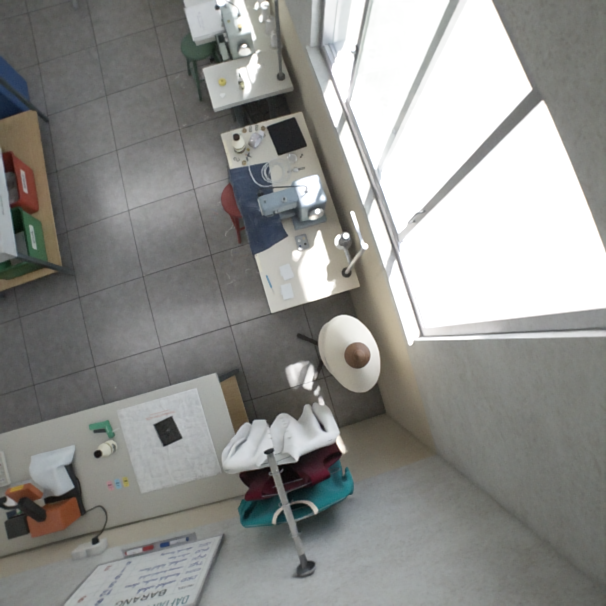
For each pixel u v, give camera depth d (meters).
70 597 1.279
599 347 0.577
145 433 1.984
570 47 0.469
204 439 1.982
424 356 1.551
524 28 0.531
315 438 1.333
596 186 0.498
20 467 1.957
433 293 1.670
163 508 1.941
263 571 1.185
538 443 0.836
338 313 2.912
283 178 2.234
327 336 1.546
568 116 0.507
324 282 2.168
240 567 1.246
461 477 1.423
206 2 2.369
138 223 2.983
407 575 0.961
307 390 2.849
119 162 3.040
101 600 1.208
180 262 2.949
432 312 1.621
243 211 2.181
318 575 1.082
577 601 0.718
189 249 2.961
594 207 0.512
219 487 1.957
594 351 0.590
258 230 2.137
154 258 2.952
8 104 2.851
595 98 0.457
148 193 3.010
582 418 0.661
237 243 2.967
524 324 0.859
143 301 2.915
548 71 0.515
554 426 0.757
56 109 3.097
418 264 1.643
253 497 1.265
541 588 0.773
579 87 0.474
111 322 2.896
